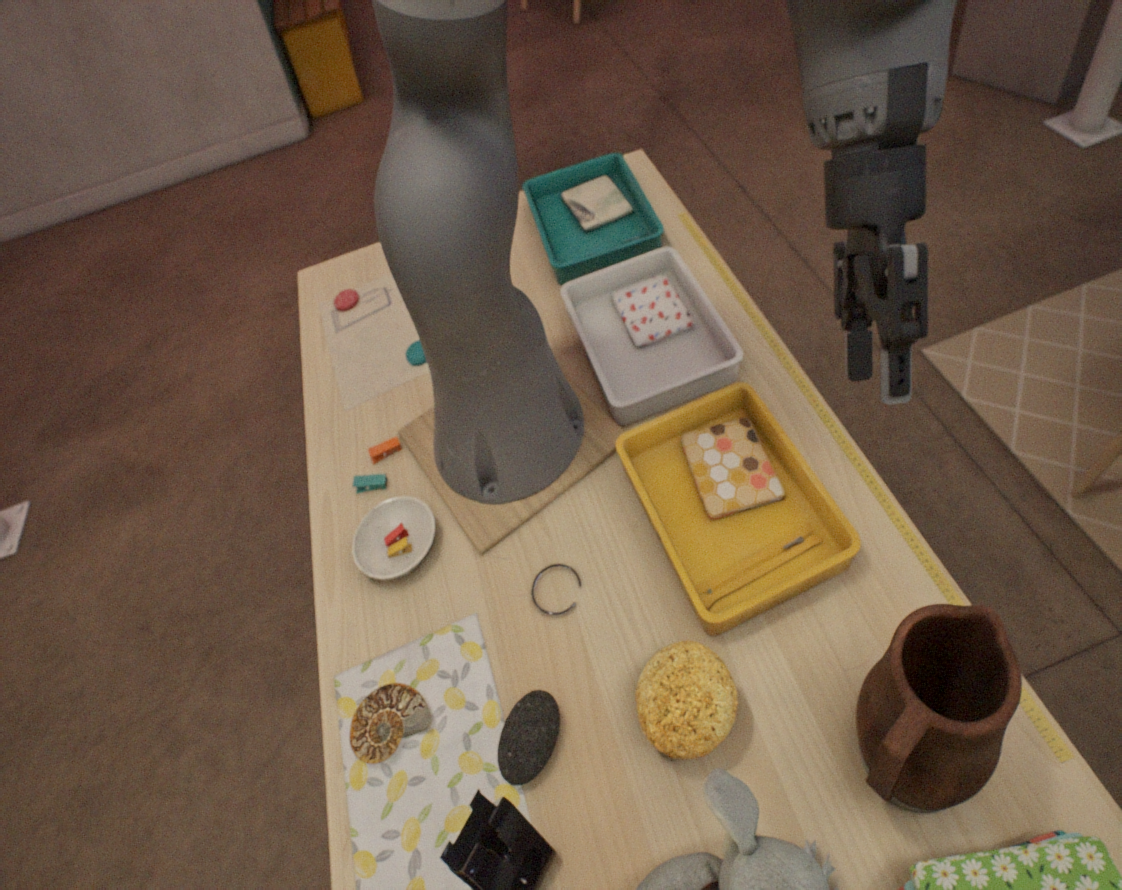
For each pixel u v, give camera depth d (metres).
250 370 2.656
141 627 2.028
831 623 0.848
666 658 0.768
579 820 0.763
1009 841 0.685
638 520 0.983
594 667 0.865
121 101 3.422
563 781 0.790
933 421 2.003
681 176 2.959
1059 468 1.840
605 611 0.908
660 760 0.787
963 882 0.612
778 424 0.984
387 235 0.776
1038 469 1.848
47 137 3.421
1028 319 2.166
